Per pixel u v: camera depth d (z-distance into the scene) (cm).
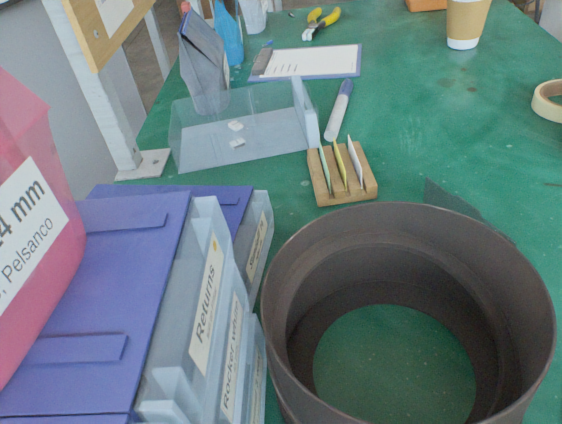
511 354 27.1
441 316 32.4
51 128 97.5
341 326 33.1
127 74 118.8
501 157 46.1
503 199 41.3
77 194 107.0
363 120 55.3
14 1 83.6
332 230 30.9
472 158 46.6
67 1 39.2
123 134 49.8
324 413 20.6
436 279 33.2
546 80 57.0
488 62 63.0
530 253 36.0
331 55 71.2
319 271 32.8
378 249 33.1
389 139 51.3
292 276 29.5
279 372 23.1
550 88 53.1
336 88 63.0
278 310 28.1
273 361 23.7
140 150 56.8
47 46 94.0
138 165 53.2
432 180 44.7
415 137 51.0
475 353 29.9
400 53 69.3
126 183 51.4
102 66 44.4
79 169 106.6
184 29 55.0
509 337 27.7
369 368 30.3
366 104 58.3
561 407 26.8
